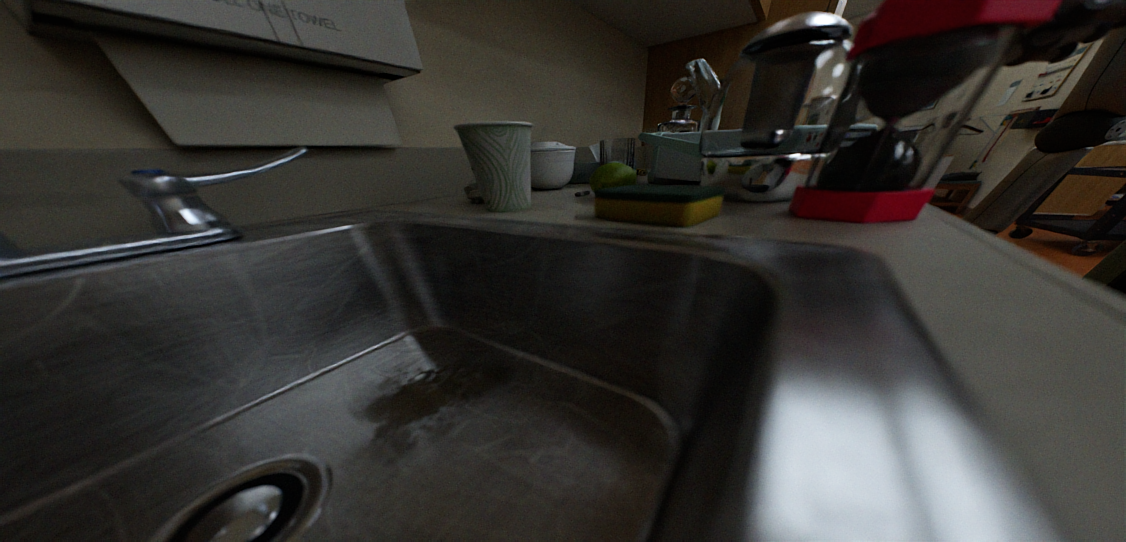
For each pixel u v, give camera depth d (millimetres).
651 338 227
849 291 117
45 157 249
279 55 315
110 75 270
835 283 124
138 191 224
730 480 59
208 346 245
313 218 355
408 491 195
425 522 178
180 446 237
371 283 335
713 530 54
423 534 172
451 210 385
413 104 477
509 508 183
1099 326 92
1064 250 2203
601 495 187
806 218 247
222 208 336
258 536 175
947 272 134
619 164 381
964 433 57
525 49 614
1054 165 632
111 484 210
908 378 71
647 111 1099
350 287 319
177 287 225
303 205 391
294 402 276
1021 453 56
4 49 233
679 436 221
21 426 188
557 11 650
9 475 189
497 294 303
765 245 177
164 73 268
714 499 65
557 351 296
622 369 260
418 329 384
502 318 319
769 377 77
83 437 207
